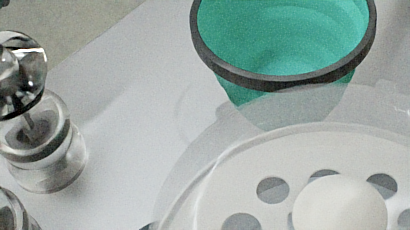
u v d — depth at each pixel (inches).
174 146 16.06
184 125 16.42
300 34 16.60
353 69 13.28
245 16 16.15
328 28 15.87
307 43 16.65
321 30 16.11
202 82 17.22
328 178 9.27
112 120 16.82
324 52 16.40
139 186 15.47
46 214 15.29
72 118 17.03
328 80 13.04
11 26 72.00
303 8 16.08
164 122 16.56
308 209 8.91
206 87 17.10
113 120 16.81
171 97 17.04
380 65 16.83
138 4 71.31
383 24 17.73
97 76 17.84
